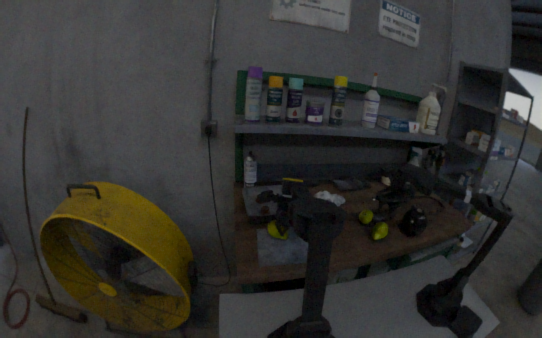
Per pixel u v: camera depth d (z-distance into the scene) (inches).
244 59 39.24
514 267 62.93
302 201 18.21
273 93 33.95
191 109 40.31
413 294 26.15
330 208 16.01
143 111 37.21
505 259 69.18
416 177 22.92
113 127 36.06
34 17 14.31
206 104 40.82
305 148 50.79
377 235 33.15
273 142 48.13
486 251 17.98
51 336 17.92
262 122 36.53
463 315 19.34
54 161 32.25
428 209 44.16
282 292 26.25
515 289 51.20
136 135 38.58
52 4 16.34
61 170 33.91
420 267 31.26
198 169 45.83
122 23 28.00
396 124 43.46
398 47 45.93
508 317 40.63
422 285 27.60
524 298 42.16
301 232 15.22
